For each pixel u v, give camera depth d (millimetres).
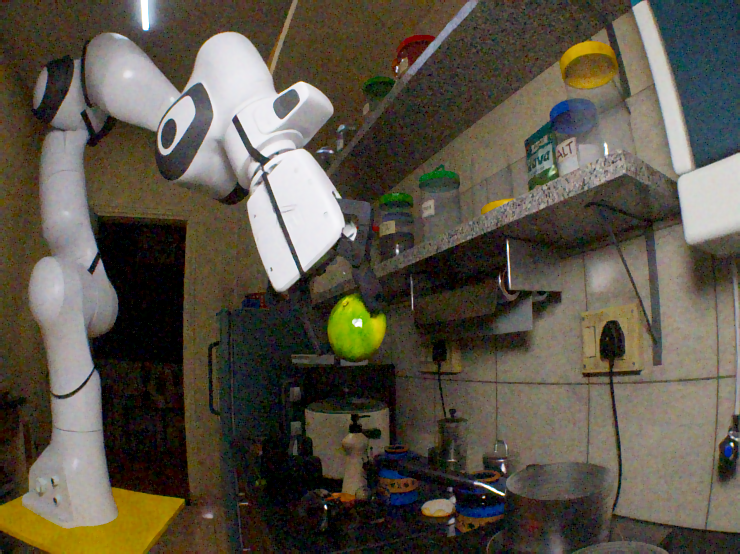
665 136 559
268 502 876
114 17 1973
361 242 416
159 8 2030
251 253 3539
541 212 563
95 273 629
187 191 3355
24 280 2592
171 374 4891
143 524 575
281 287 431
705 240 355
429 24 1358
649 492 549
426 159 1356
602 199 500
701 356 488
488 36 763
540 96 876
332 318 429
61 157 585
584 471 506
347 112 2037
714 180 334
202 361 3245
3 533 1373
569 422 761
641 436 588
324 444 1036
